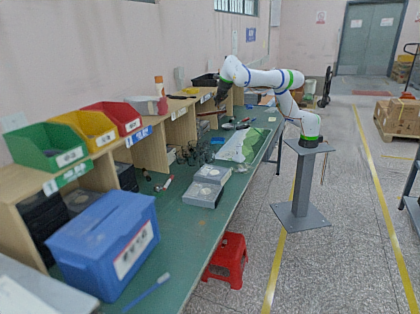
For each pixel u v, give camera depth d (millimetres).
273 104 3002
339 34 8062
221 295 1626
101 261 703
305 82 5822
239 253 1626
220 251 1644
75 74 1205
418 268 1730
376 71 8255
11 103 968
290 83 1579
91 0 1230
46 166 839
